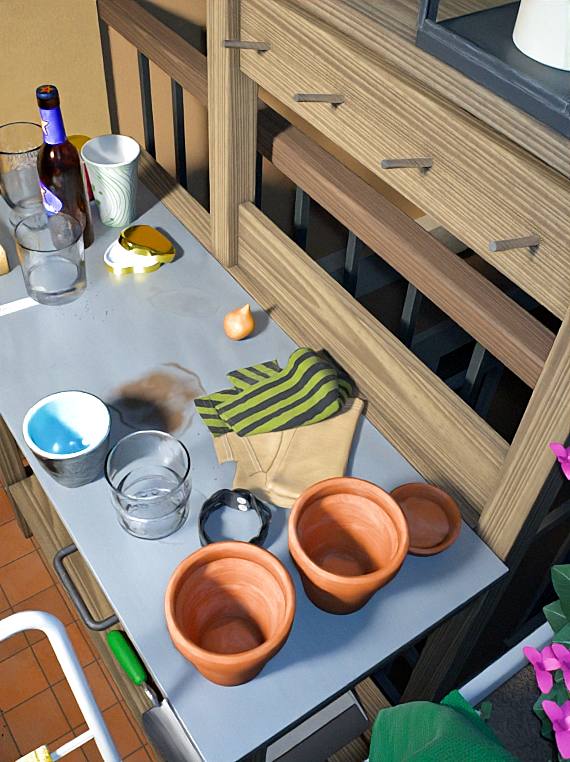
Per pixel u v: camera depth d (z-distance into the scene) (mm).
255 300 1046
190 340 988
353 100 735
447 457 843
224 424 894
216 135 955
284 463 855
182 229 1138
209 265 1087
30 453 860
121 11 1231
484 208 649
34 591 1666
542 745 613
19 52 1264
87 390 925
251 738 670
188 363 961
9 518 1782
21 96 1314
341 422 894
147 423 895
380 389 904
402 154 708
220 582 703
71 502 821
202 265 1086
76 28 1293
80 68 1344
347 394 923
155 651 718
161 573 771
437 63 465
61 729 1479
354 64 713
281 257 976
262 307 1036
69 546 859
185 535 801
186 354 971
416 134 682
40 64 1297
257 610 714
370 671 725
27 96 1320
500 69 425
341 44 717
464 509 839
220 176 989
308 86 786
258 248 1018
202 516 801
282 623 636
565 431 648
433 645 1011
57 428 843
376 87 700
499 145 611
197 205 1179
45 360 953
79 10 1276
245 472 850
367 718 1313
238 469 853
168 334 993
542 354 758
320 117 790
